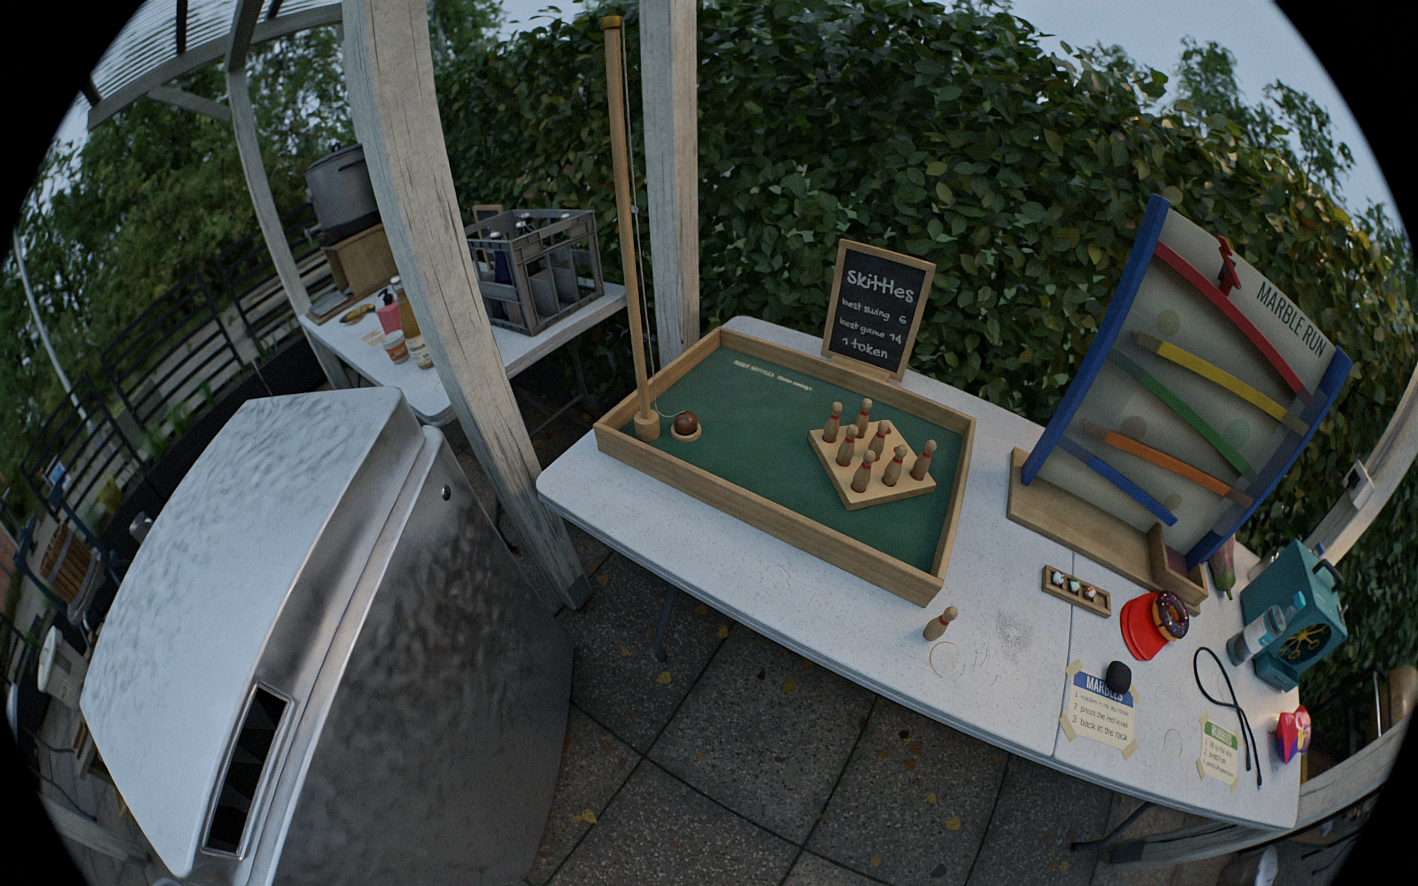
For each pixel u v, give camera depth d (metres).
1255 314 0.258
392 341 0.955
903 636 0.521
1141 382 0.442
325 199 1.122
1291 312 0.198
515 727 0.743
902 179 0.752
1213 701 0.346
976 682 0.467
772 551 0.617
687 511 0.668
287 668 0.280
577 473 0.722
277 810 0.210
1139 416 0.498
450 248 0.519
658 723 1.092
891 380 0.922
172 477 1.387
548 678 0.951
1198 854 0.308
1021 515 0.632
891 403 0.823
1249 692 0.325
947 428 0.781
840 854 0.829
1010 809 0.836
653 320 1.467
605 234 1.336
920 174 0.716
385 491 0.470
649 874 0.805
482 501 1.635
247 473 0.408
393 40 0.258
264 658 0.252
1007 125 0.559
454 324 0.588
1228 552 0.484
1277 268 0.294
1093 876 0.601
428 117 0.374
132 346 0.985
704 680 1.181
